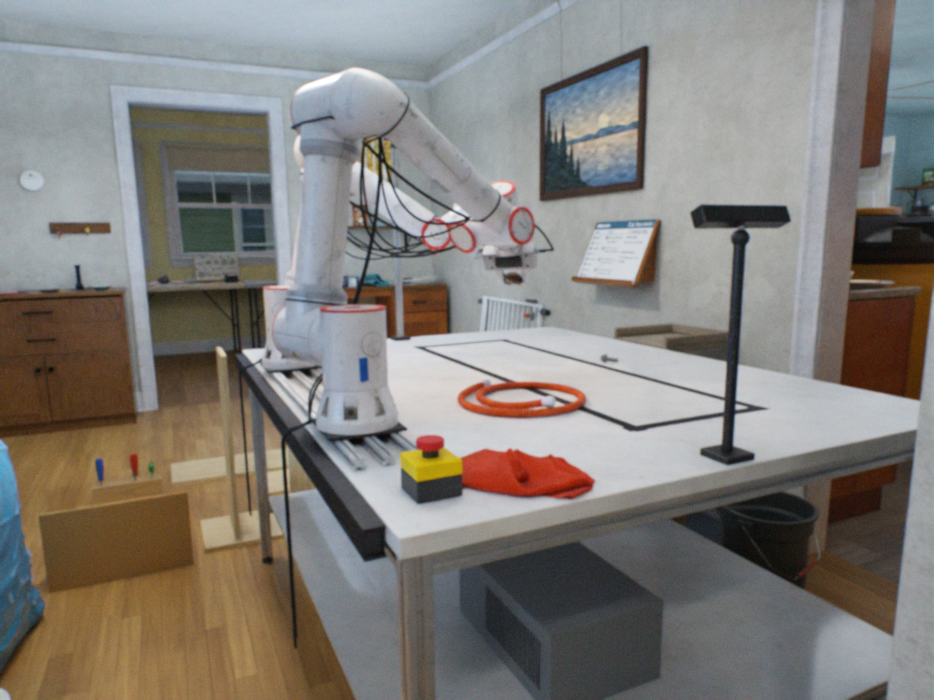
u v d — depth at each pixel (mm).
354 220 4804
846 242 2134
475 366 1853
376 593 1657
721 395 1471
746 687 1292
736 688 1289
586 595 1314
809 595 1622
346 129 1153
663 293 2809
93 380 3977
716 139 2474
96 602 2059
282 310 1266
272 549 2300
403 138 1155
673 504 988
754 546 2029
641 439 1154
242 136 6756
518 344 2241
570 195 3334
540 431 1210
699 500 1010
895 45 4569
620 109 2945
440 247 1661
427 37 4255
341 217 1221
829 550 2339
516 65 3758
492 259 1596
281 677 1690
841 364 2226
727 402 1030
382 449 1062
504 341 2313
